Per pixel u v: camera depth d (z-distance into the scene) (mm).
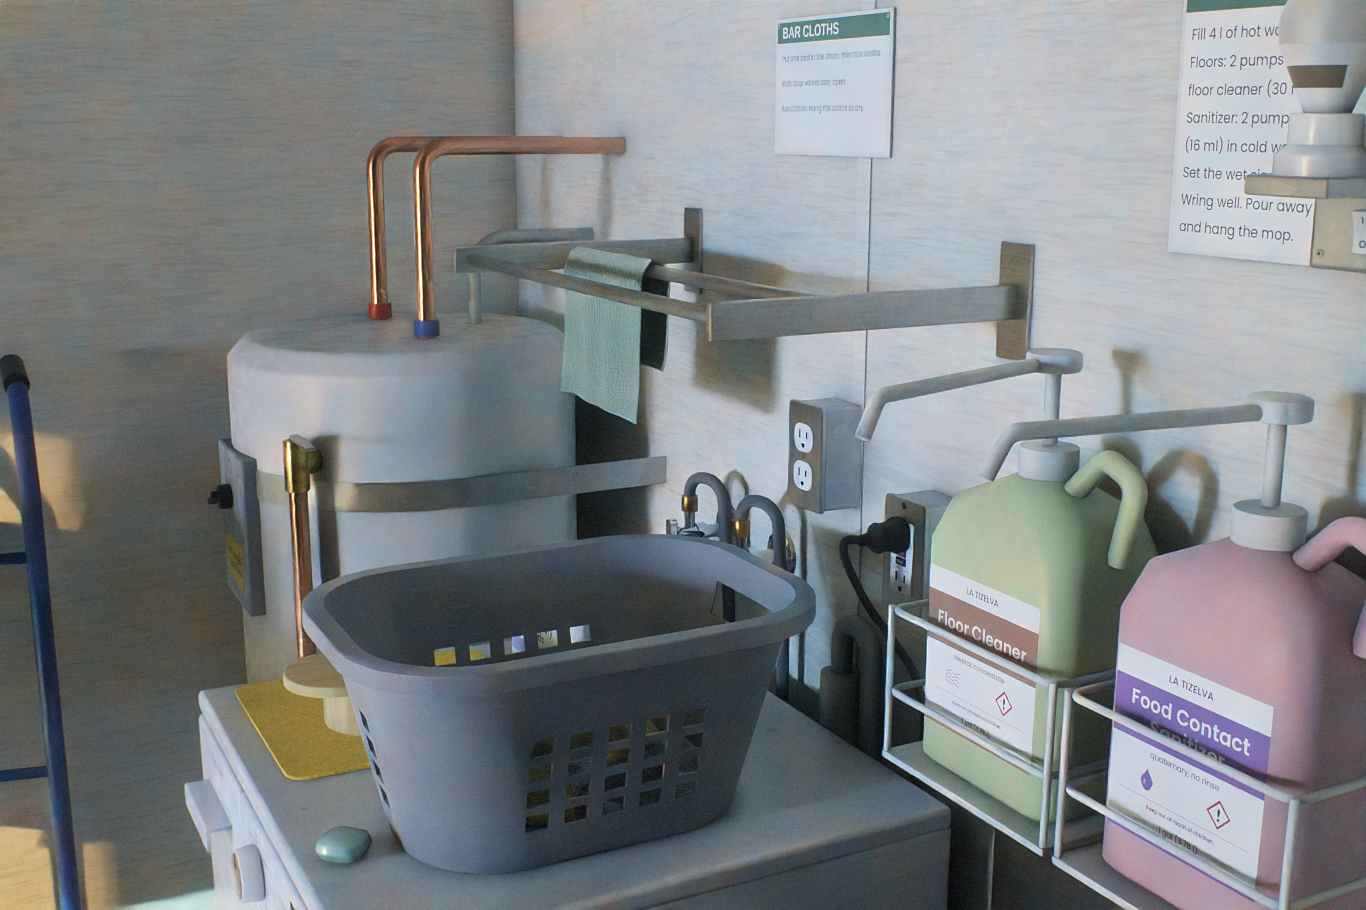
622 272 1538
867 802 1334
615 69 1904
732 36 1636
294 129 2075
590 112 1984
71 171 1951
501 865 1197
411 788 1177
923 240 1367
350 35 2087
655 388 1891
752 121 1616
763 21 1576
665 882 1195
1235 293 1050
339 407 1719
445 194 2195
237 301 2084
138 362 2037
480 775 1154
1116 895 1002
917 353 1392
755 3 1586
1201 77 1052
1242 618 909
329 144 2102
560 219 2108
